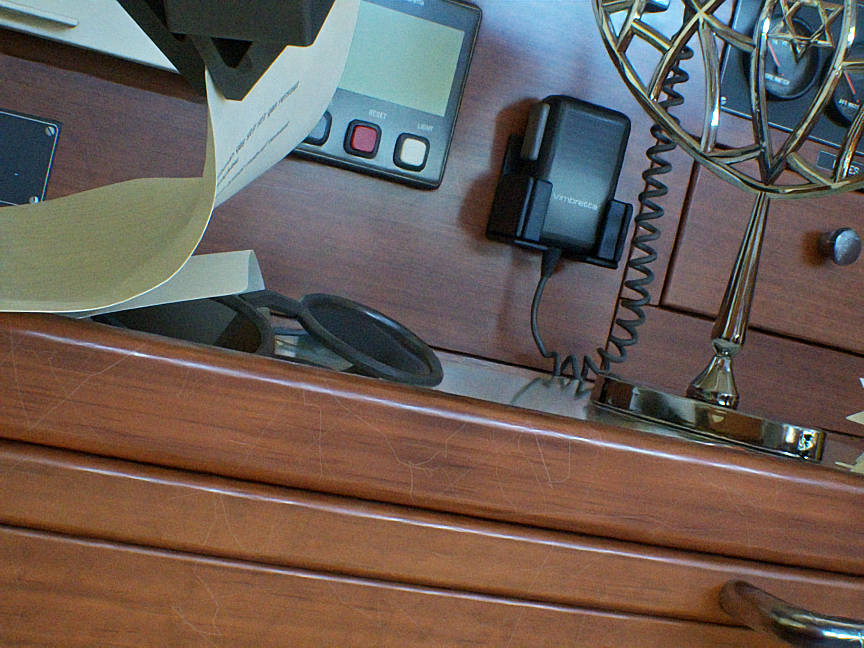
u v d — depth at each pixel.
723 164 0.688
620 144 0.843
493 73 0.844
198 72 0.338
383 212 0.832
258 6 0.288
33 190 0.753
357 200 0.824
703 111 0.900
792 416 0.963
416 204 0.838
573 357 0.855
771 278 0.939
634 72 0.703
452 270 0.853
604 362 0.861
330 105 0.791
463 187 0.848
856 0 0.670
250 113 0.370
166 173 0.781
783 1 0.680
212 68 0.327
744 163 0.918
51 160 0.754
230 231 0.800
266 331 0.396
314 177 0.813
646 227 0.836
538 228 0.823
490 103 0.846
